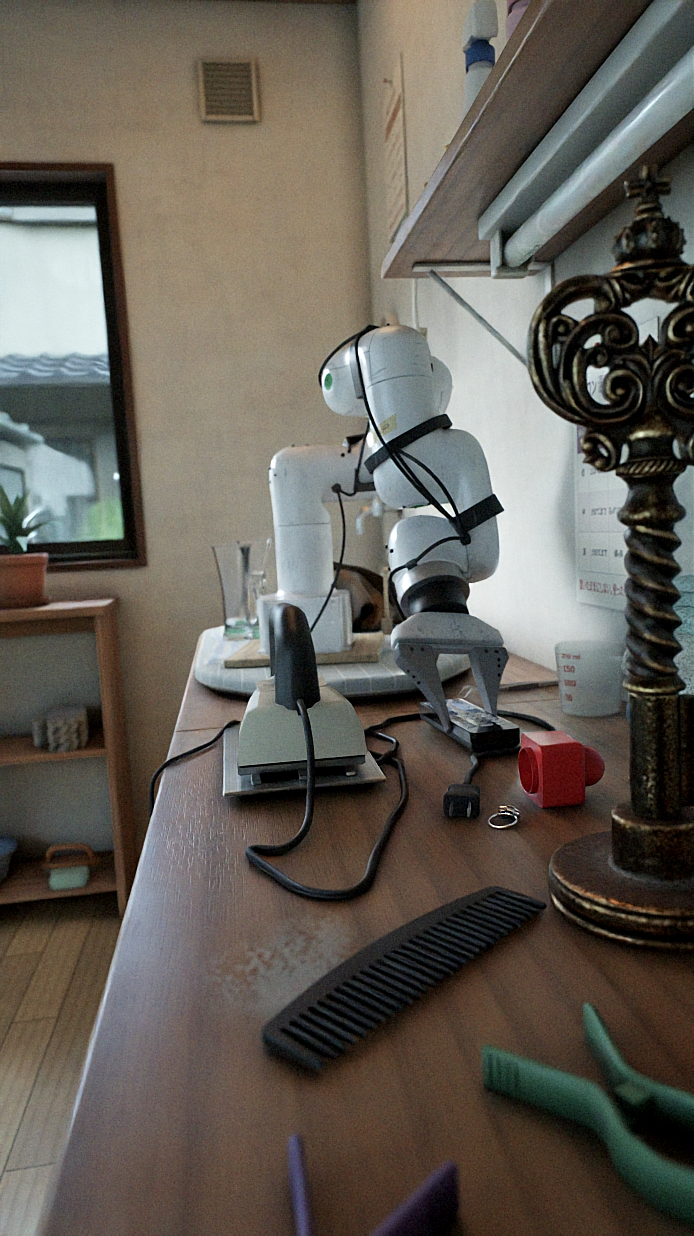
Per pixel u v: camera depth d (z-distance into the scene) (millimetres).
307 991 385
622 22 571
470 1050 349
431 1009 380
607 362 437
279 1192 281
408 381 931
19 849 2393
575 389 439
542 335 439
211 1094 331
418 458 927
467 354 1493
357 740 687
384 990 386
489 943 426
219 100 2259
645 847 446
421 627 872
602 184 693
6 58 2188
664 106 577
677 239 418
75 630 2340
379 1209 272
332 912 479
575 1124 305
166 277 2294
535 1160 289
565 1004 378
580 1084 303
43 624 2327
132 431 2314
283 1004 390
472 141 734
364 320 2380
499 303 1309
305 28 2281
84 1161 300
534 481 1212
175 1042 366
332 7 2286
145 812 2433
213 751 843
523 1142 297
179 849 587
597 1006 376
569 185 724
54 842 2405
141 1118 320
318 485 1183
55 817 2398
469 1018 371
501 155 766
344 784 681
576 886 446
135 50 2228
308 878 527
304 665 679
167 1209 277
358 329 2380
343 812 643
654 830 443
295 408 2377
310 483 1176
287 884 510
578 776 624
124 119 2241
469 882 508
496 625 1434
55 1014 1770
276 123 2295
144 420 2323
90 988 1863
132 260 2278
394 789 692
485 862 537
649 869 447
